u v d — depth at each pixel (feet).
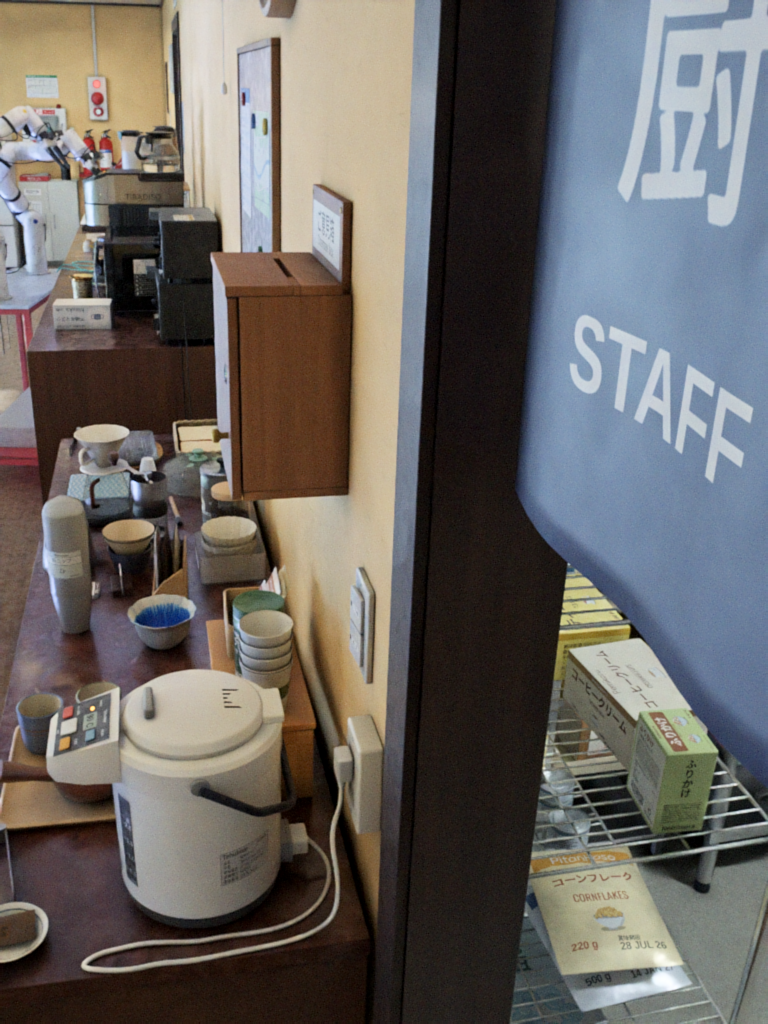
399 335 3.053
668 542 1.898
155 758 3.616
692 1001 6.979
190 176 16.953
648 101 1.855
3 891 4.038
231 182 8.776
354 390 3.802
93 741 3.645
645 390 1.967
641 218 1.920
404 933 3.454
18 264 32.183
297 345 3.750
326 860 4.202
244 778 3.662
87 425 10.604
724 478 1.657
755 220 1.531
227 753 3.659
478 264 2.541
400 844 3.283
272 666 4.370
